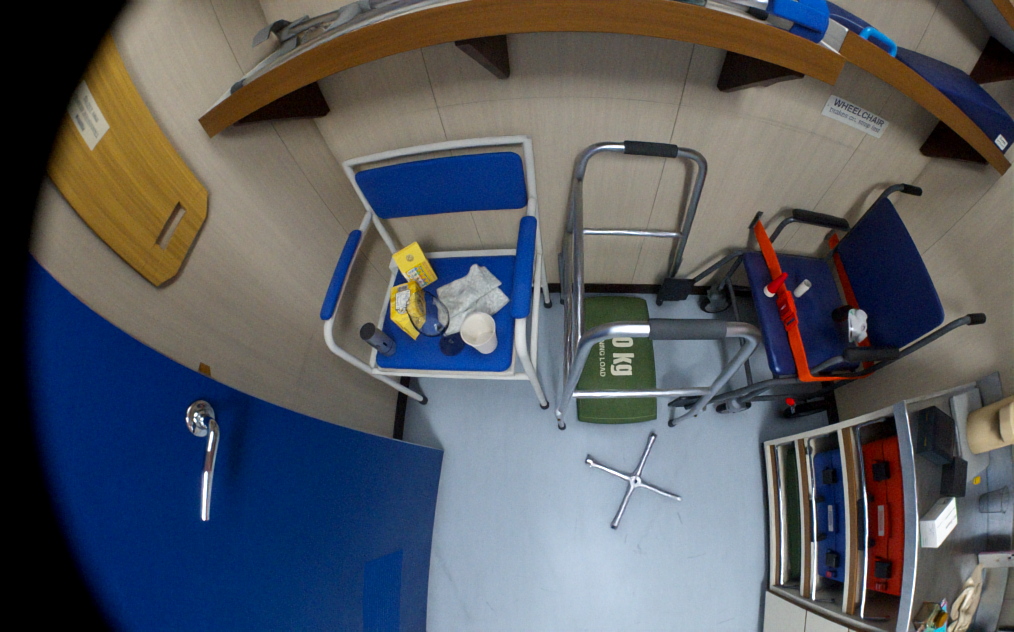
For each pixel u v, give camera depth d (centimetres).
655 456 120.7
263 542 30.7
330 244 76.7
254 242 47.8
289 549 36.5
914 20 25.2
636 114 69.8
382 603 62.9
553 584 99.2
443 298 89.1
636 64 57.3
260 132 41.6
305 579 38.1
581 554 104.6
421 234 108.9
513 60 55.9
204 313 35.2
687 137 75.2
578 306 63.0
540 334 140.6
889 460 58.0
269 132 44.4
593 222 107.6
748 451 121.2
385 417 108.7
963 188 49.4
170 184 21.5
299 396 64.4
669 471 118.3
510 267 96.4
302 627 31.7
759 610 91.7
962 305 57.0
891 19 28.8
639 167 85.7
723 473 117.6
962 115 25.7
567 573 101.3
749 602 93.8
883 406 92.6
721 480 116.5
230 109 24.8
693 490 115.0
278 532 35.0
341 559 51.2
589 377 122.2
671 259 126.7
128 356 11.9
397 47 27.6
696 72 57.7
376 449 71.9
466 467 116.6
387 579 68.4
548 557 103.7
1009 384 37.1
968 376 53.9
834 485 78.2
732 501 112.8
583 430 124.5
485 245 117.3
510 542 105.5
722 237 112.9
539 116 70.3
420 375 88.0
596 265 130.9
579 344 53.9
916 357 77.7
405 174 72.5
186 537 15.6
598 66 58.1
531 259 73.5
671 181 90.0
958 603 24.3
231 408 29.7
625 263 129.6
